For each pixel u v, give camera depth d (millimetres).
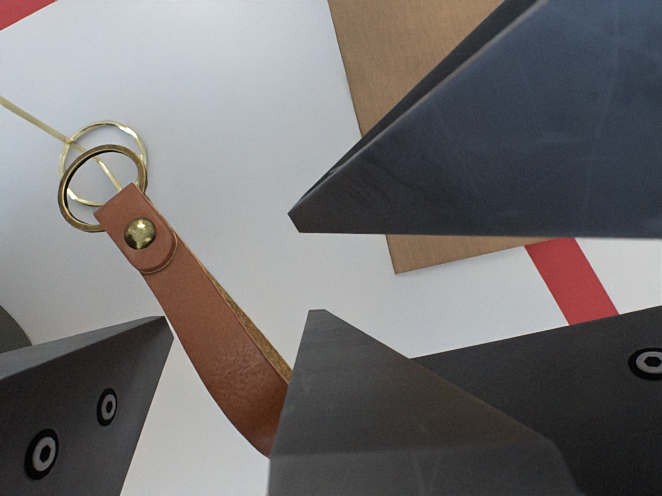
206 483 236
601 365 76
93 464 81
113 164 262
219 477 237
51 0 278
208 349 109
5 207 259
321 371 57
